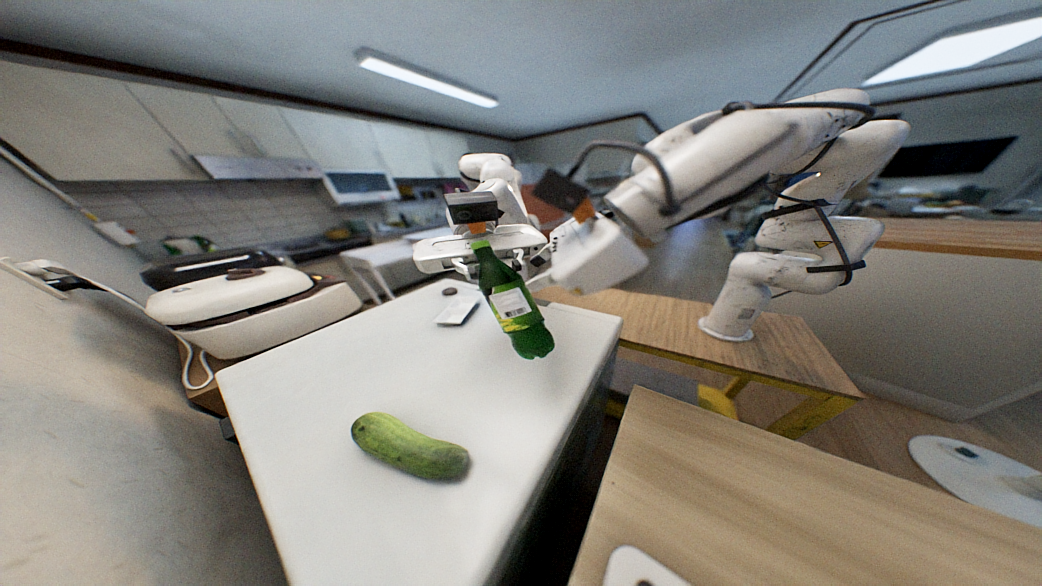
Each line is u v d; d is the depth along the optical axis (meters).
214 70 1.415
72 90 1.086
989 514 0.214
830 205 0.410
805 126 0.258
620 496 0.244
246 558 0.294
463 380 0.384
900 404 0.989
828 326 1.030
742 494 0.239
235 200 1.742
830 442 0.872
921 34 1.589
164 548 0.240
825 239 0.409
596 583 0.192
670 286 2.209
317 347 0.500
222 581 0.253
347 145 1.963
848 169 0.365
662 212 0.198
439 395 0.359
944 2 1.277
